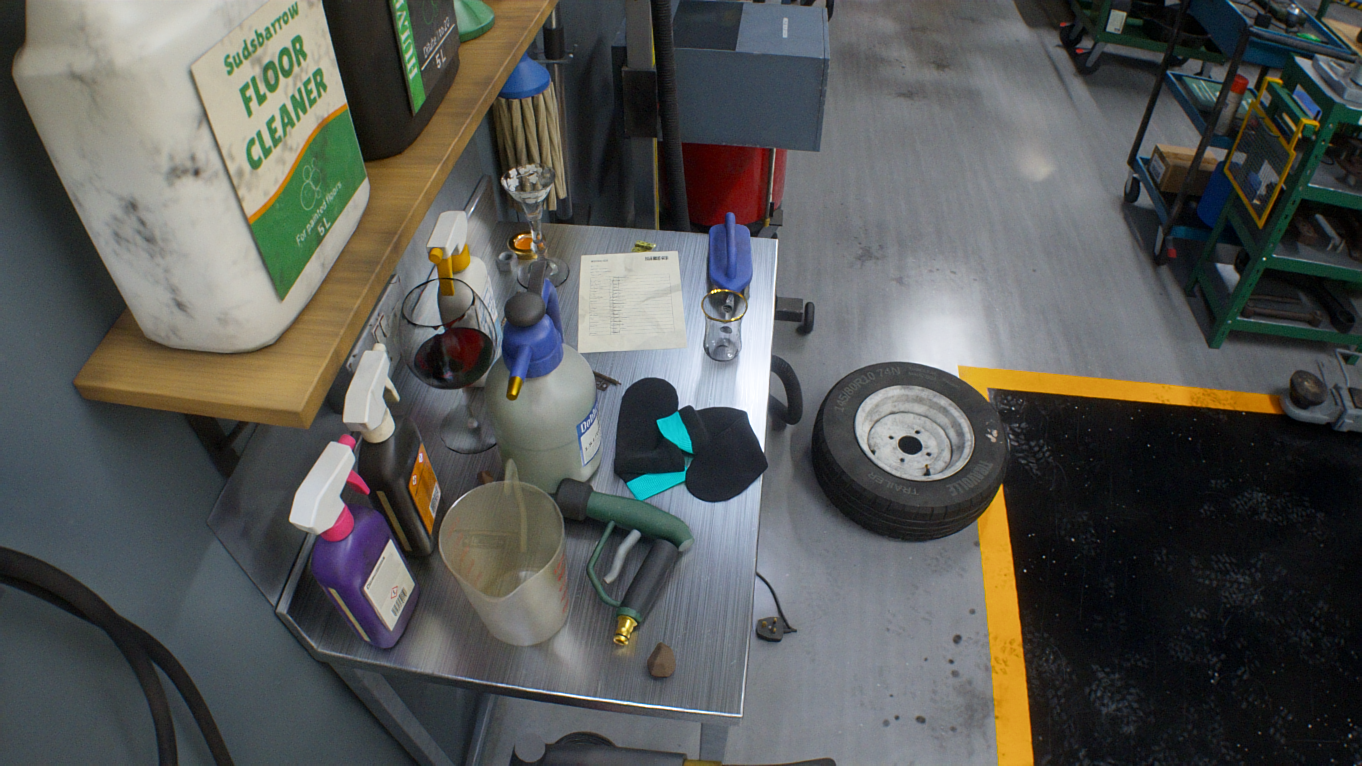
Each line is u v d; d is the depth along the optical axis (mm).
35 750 423
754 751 1513
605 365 1094
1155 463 1977
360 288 522
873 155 2962
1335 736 1424
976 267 2517
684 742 1527
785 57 1617
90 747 478
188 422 604
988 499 1794
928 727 1535
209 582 640
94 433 494
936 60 3556
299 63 455
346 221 545
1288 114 1774
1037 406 2118
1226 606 1679
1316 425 2051
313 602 798
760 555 1822
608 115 2194
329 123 503
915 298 2413
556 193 1364
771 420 2093
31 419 433
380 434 770
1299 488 1900
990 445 1851
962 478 1792
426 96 647
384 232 564
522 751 678
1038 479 1953
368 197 579
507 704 1578
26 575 364
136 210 395
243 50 397
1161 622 1665
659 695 784
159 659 512
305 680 812
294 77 452
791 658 1650
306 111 472
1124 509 1882
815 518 1889
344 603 734
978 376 2195
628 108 1671
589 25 1854
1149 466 1971
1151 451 2004
